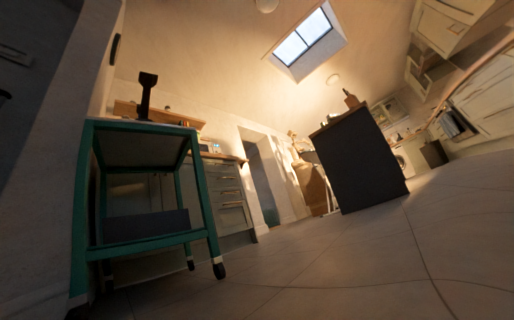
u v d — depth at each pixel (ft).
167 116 5.960
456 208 1.188
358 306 0.638
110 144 2.193
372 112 13.678
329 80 9.087
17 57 2.310
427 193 2.461
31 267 1.064
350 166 4.669
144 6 3.734
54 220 1.243
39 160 1.318
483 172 2.138
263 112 10.791
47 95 1.550
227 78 7.466
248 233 4.926
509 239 0.666
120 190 2.898
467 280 0.510
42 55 2.575
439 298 0.475
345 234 2.254
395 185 3.783
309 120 13.414
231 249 4.289
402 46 7.374
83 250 1.173
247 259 2.733
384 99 12.900
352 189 4.602
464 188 1.661
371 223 2.276
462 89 4.291
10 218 1.093
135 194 3.079
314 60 8.209
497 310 0.419
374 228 1.933
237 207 4.837
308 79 8.879
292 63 9.198
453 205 1.289
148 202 3.203
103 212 2.378
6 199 1.117
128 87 5.734
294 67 9.148
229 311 1.000
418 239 1.017
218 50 6.000
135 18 3.924
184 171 4.119
